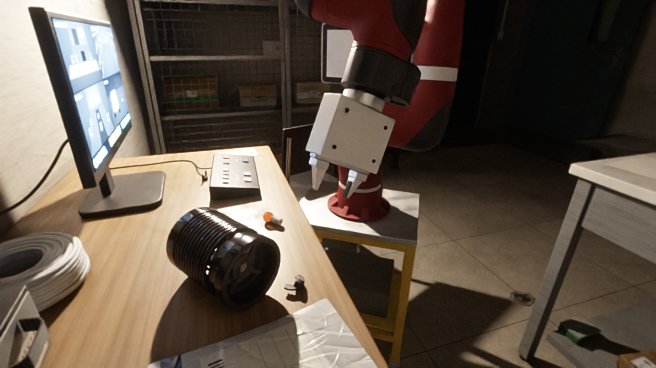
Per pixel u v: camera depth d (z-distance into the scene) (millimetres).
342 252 1283
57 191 806
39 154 791
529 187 2656
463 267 1701
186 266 458
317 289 502
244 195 786
